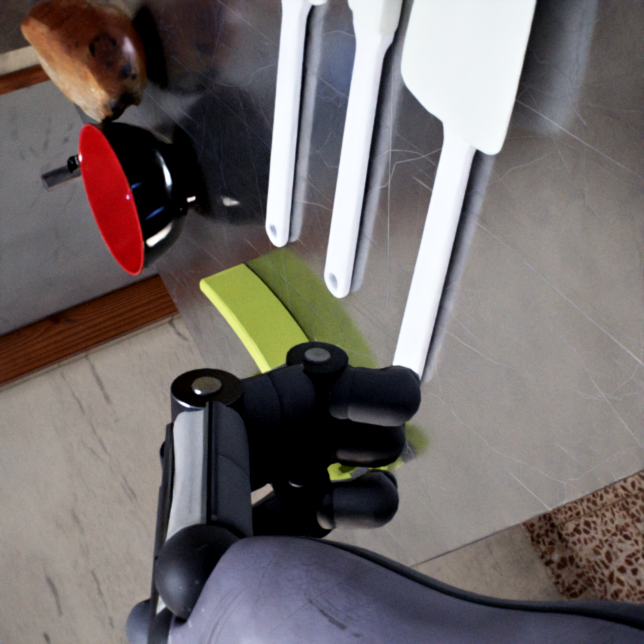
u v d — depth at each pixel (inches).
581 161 11.78
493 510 17.10
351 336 19.56
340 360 6.31
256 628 4.04
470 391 16.29
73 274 62.87
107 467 67.24
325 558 4.15
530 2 10.58
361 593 3.96
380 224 16.84
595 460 13.84
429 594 3.98
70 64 21.76
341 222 17.48
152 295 71.10
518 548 74.87
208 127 22.03
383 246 17.04
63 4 21.76
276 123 18.23
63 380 68.96
